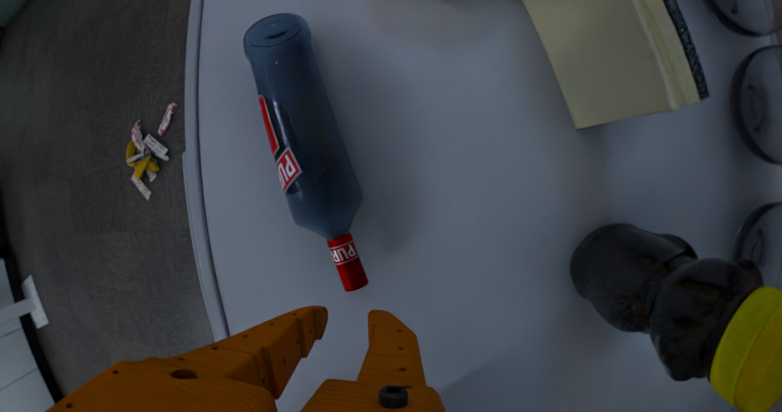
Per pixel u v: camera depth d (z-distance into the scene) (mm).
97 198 1157
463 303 193
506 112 178
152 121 1083
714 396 188
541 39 169
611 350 190
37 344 1395
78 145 1139
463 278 191
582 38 128
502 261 188
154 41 1043
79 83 1101
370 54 180
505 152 181
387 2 175
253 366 63
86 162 1143
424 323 197
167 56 1047
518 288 190
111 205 1151
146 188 1107
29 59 1128
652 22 86
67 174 1167
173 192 1109
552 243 185
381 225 191
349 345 203
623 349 189
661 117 169
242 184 195
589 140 176
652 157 173
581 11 118
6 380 912
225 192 197
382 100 183
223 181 196
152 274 1167
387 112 184
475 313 193
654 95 95
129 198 1135
